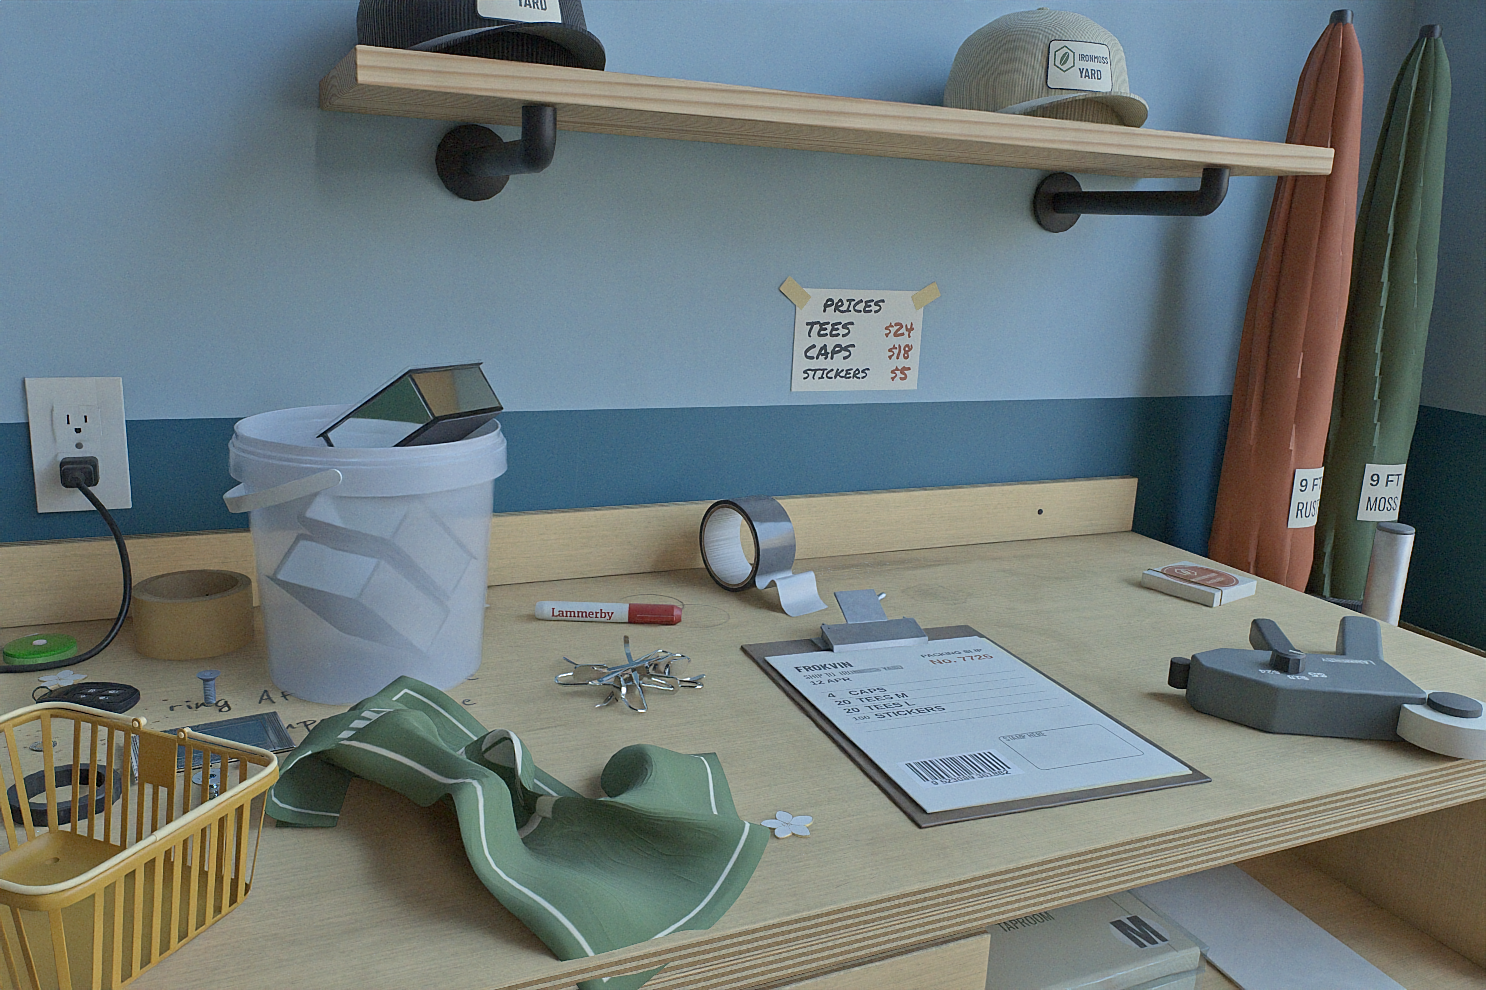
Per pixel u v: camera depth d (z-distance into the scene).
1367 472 1.399
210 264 0.978
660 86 0.844
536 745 0.795
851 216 1.224
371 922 0.589
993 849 0.690
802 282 1.217
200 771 0.731
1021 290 1.339
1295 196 1.303
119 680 0.867
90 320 0.950
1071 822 0.726
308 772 0.708
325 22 0.973
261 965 0.552
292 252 1.003
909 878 0.654
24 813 0.622
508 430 1.120
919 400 1.314
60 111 0.909
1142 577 1.235
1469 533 1.468
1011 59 1.076
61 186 0.920
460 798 0.607
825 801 0.737
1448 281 1.475
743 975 0.608
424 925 0.589
